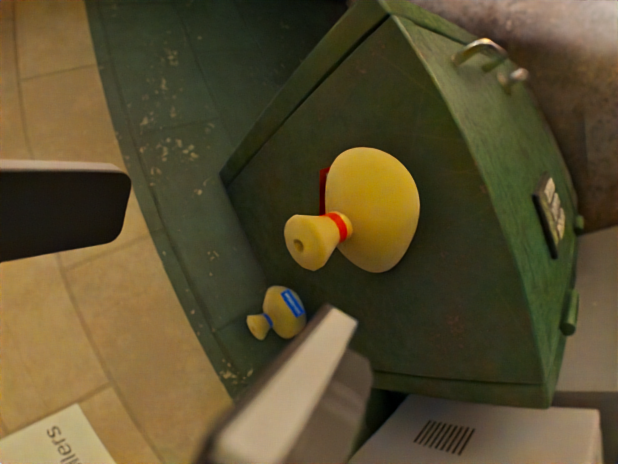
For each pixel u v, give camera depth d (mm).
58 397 339
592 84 579
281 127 386
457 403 485
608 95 554
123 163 494
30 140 402
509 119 341
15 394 303
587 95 602
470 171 221
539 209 293
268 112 395
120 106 511
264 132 418
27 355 331
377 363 403
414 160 259
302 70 320
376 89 260
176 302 489
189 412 444
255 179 480
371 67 254
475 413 434
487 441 360
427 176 254
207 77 638
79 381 366
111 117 497
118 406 387
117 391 394
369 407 640
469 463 339
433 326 304
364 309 385
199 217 551
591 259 593
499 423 380
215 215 570
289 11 876
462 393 296
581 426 275
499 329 240
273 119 392
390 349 371
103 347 403
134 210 488
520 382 233
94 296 416
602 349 342
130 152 505
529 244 251
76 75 470
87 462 328
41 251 56
